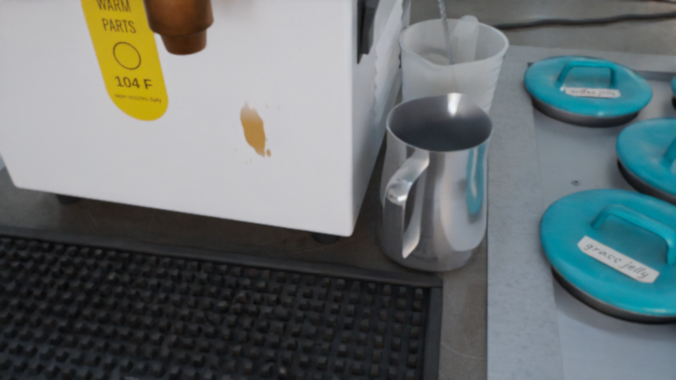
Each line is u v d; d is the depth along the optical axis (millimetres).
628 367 398
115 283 448
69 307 431
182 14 279
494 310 424
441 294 428
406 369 384
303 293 433
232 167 430
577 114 628
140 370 383
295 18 347
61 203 531
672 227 473
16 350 397
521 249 473
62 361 393
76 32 389
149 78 398
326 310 424
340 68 360
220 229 501
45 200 536
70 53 401
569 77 679
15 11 390
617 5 891
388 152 430
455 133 464
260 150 413
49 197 539
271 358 389
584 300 446
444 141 474
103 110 426
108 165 459
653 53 758
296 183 425
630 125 594
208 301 426
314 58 360
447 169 400
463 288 443
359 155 431
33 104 438
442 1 488
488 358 391
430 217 423
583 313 435
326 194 425
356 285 436
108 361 386
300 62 364
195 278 452
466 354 396
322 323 415
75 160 464
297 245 483
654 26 826
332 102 376
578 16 859
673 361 401
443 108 457
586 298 443
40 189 496
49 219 515
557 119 655
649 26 826
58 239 482
